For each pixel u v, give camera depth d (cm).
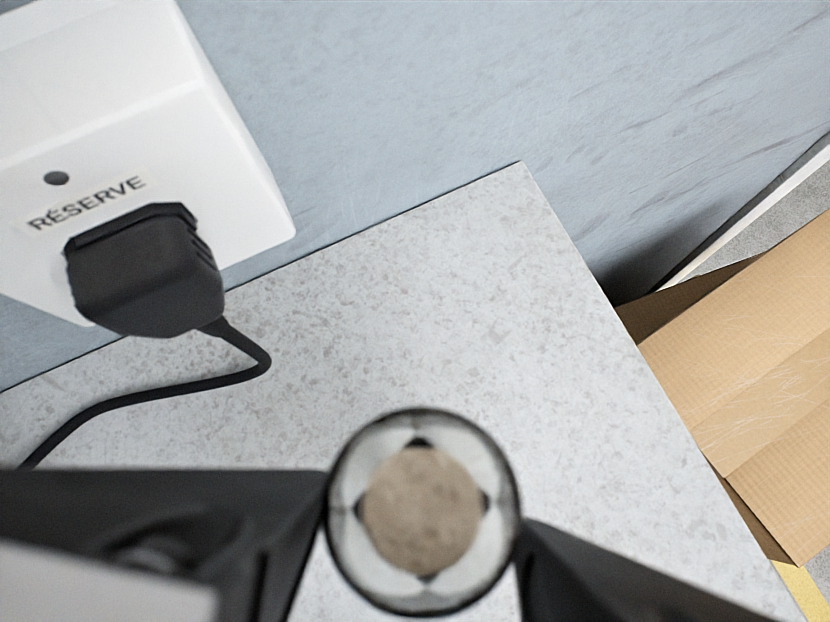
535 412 28.5
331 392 29.4
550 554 7.4
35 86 12.5
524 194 32.3
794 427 52.1
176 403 29.8
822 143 61.2
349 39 19.2
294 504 6.6
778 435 51.9
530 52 24.3
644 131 37.8
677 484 27.1
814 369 53.5
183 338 30.9
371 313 30.6
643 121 36.2
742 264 73.7
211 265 15.9
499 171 32.8
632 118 35.0
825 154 64.1
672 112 36.9
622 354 29.1
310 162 24.5
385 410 29.0
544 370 29.1
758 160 57.9
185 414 29.6
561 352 29.4
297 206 27.2
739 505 51.5
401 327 30.3
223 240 18.3
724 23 29.4
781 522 49.7
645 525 26.6
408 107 24.0
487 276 30.9
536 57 24.8
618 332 29.5
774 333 54.8
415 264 31.3
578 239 54.9
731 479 51.0
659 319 72.1
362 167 26.7
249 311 31.1
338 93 21.3
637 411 28.2
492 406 28.7
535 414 28.5
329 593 26.5
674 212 62.2
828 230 57.6
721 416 52.7
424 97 23.9
